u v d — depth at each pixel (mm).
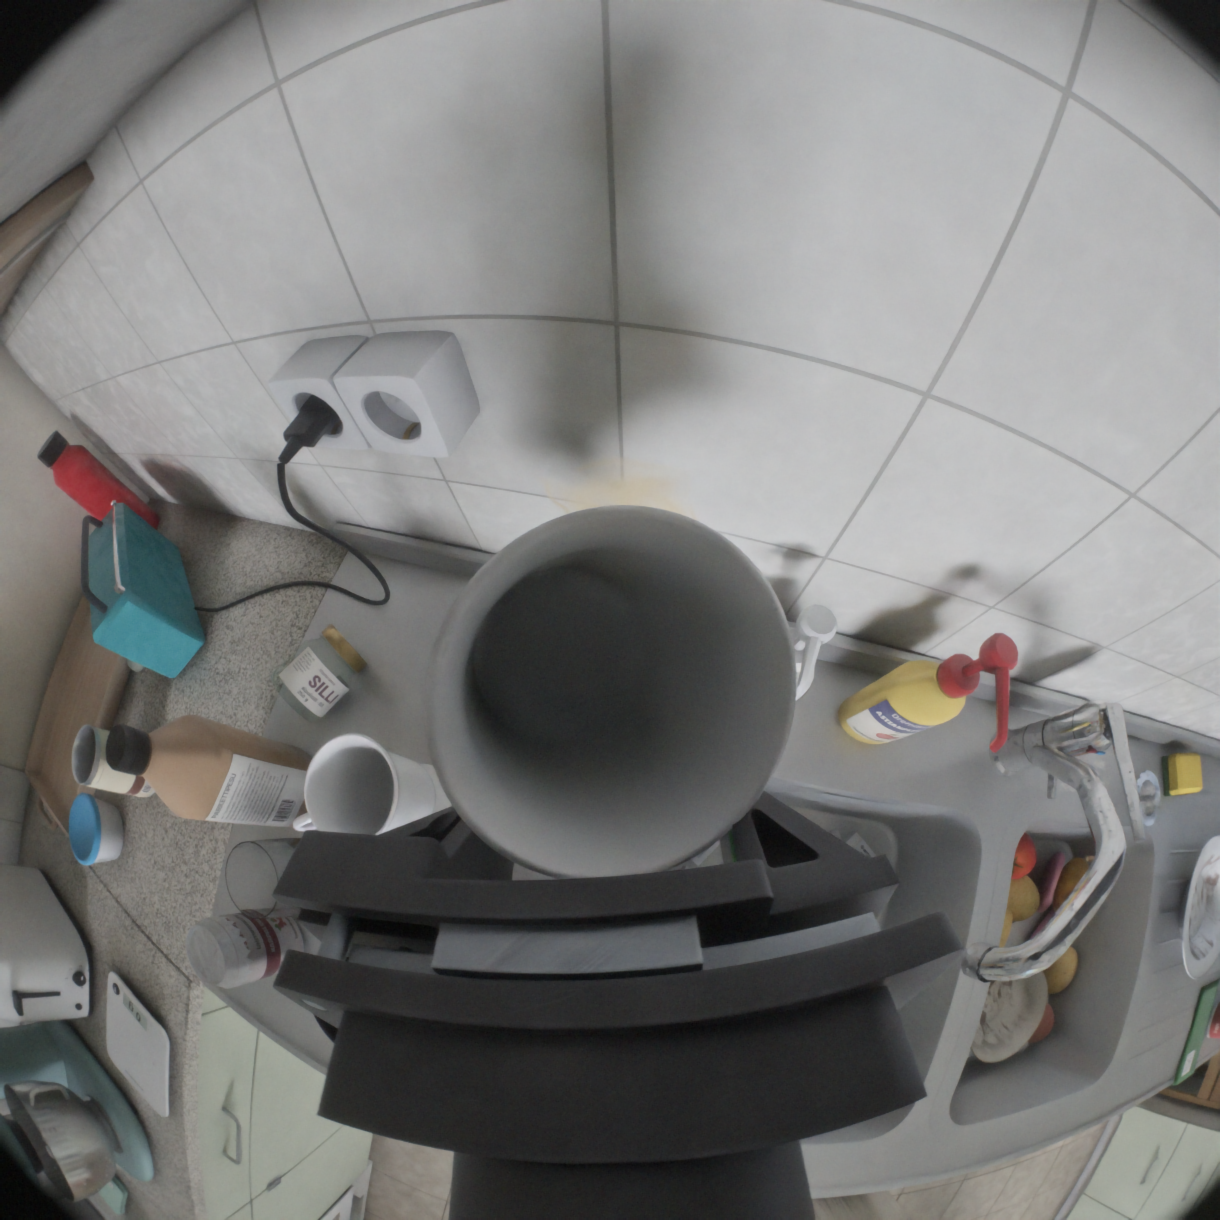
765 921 62
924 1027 290
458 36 65
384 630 451
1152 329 80
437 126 101
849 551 290
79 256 110
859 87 66
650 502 305
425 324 202
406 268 169
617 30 65
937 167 81
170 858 332
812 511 267
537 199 133
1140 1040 181
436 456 246
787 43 59
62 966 181
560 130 104
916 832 450
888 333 149
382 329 207
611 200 130
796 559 317
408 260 165
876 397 180
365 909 58
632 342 193
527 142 109
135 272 145
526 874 355
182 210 113
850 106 74
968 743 388
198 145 79
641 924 58
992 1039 332
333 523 470
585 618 182
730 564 96
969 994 279
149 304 176
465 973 52
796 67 67
